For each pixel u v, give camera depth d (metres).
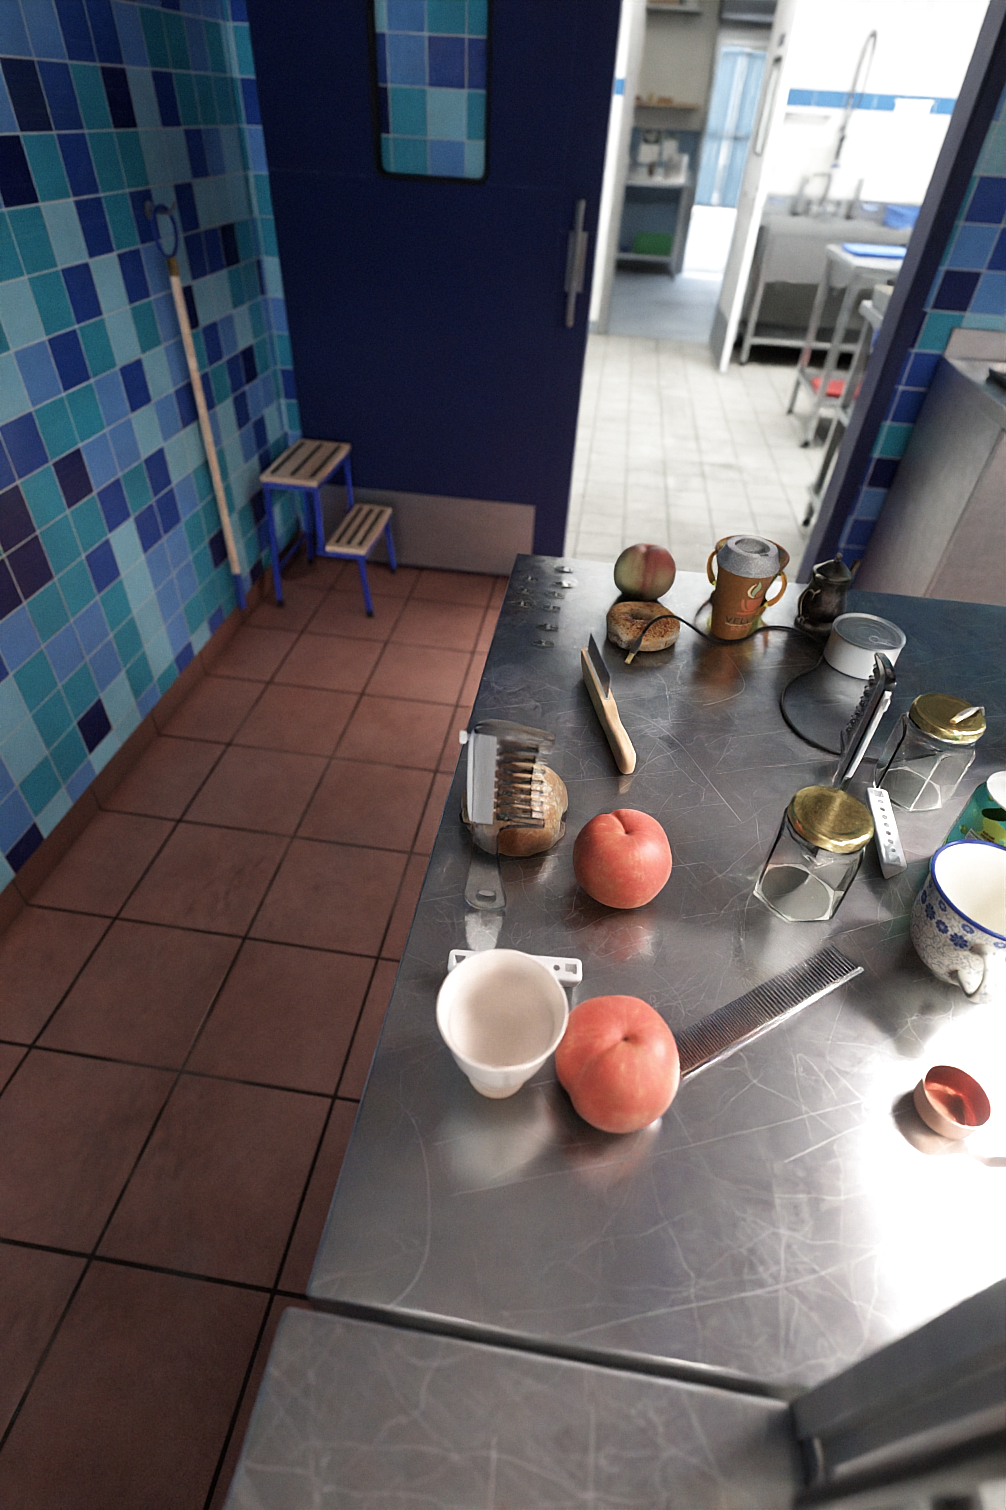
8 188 1.380
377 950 1.628
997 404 1.920
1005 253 2.099
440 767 2.083
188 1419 1.042
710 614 1.032
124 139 1.675
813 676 0.929
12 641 1.531
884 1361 0.287
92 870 1.755
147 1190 1.255
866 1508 0.235
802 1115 0.518
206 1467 1.007
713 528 3.374
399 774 2.053
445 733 2.195
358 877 1.777
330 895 1.733
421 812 1.948
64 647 1.690
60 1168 1.274
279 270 2.382
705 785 0.768
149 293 1.834
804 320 5.908
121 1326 1.116
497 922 0.628
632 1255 0.450
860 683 0.922
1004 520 2.006
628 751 0.763
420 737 2.176
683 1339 0.420
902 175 5.266
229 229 2.166
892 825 0.706
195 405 2.104
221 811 1.917
